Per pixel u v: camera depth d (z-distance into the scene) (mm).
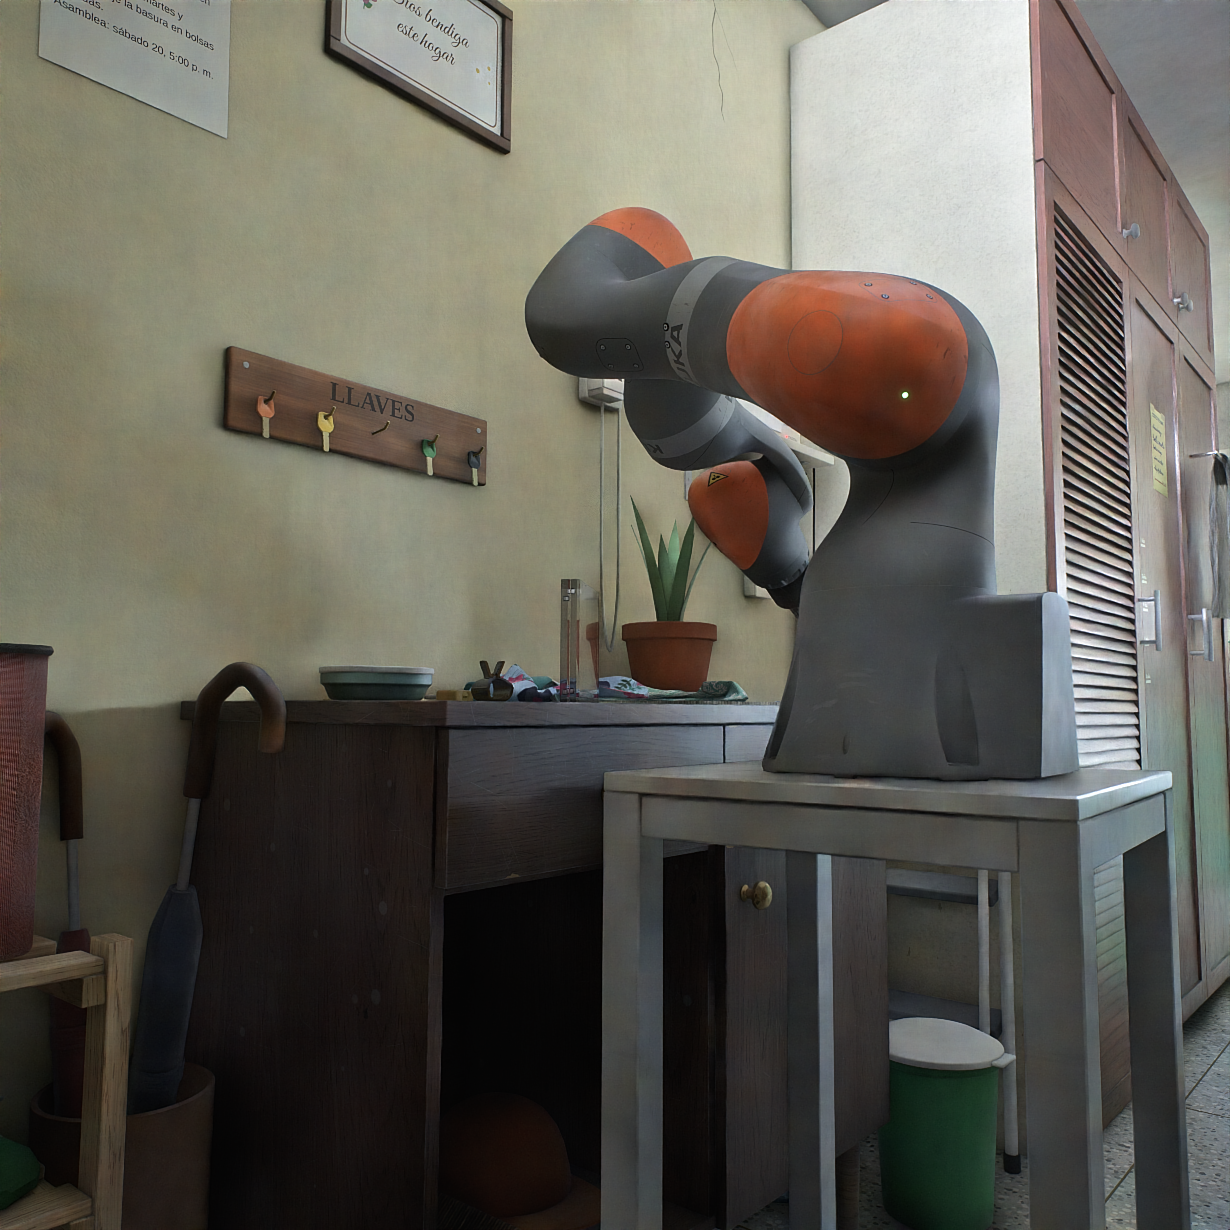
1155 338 2648
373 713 943
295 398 1300
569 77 1764
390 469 1426
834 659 869
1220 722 3032
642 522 1671
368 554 1390
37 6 1099
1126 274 2417
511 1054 1398
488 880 925
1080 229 2138
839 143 2253
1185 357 2891
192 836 939
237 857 1099
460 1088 1448
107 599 1122
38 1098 987
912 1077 1594
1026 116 1991
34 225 1085
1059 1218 647
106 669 1118
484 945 1446
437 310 1508
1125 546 2291
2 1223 741
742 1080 1215
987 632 839
